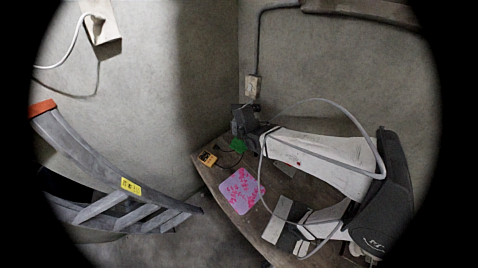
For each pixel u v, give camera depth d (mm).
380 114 131
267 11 248
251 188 373
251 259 436
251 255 466
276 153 171
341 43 153
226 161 486
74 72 89
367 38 100
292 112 383
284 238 196
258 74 434
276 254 166
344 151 70
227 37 376
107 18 88
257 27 298
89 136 165
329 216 90
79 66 95
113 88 192
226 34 365
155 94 305
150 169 416
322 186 330
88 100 142
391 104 102
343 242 126
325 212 108
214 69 425
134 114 275
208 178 414
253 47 379
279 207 292
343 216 57
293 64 291
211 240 577
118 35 127
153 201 327
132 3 118
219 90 507
